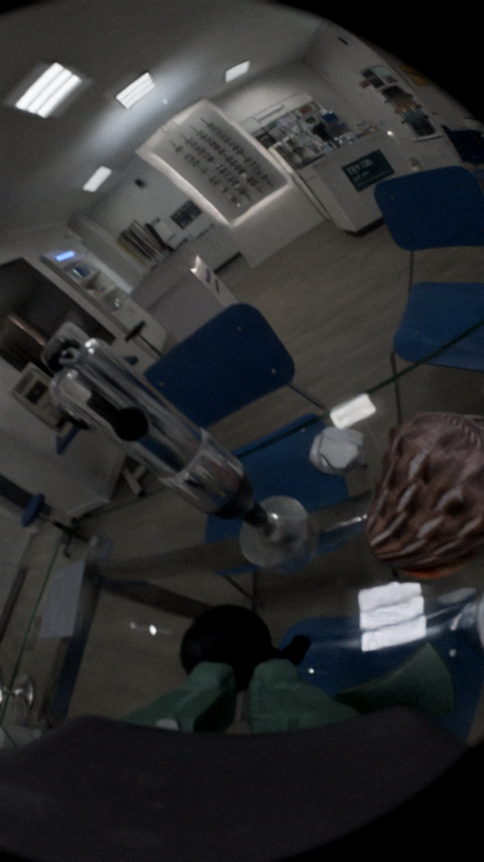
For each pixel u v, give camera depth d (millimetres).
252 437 1519
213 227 4609
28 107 1067
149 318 4429
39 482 2357
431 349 463
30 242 3617
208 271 2432
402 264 1202
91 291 4182
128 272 5442
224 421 1827
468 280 681
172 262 1838
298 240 3030
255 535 255
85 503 2452
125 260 5251
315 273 2100
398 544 131
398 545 131
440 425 117
